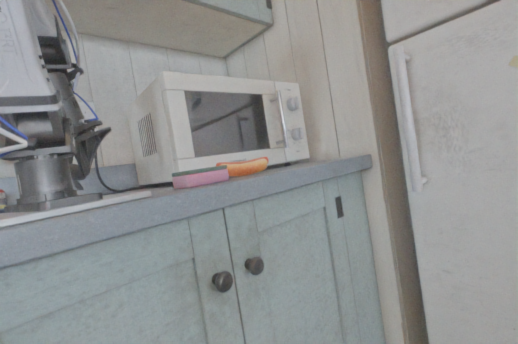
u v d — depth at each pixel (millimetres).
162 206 387
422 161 678
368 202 848
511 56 538
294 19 955
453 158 631
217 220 489
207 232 473
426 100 654
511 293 587
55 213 321
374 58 839
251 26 1007
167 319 424
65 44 534
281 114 795
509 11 531
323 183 710
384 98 864
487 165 588
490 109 572
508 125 555
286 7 973
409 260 891
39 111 402
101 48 919
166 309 424
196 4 826
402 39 696
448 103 623
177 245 436
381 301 861
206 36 1029
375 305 841
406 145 647
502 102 557
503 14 538
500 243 590
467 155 611
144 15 838
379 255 845
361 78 811
